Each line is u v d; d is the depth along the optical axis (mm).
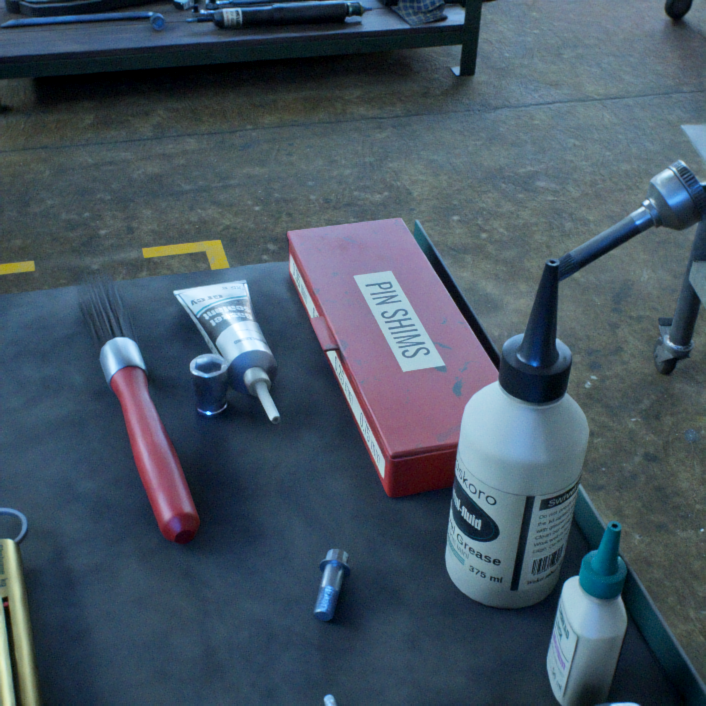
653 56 3544
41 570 646
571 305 2403
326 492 705
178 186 2763
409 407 713
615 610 549
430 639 616
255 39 3134
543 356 553
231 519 683
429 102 3208
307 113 3122
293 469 721
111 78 3265
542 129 3092
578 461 579
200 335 834
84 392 776
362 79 3322
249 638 612
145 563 653
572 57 3514
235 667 596
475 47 3320
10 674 563
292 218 2657
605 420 2100
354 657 604
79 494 696
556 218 2701
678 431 2081
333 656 604
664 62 3507
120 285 883
